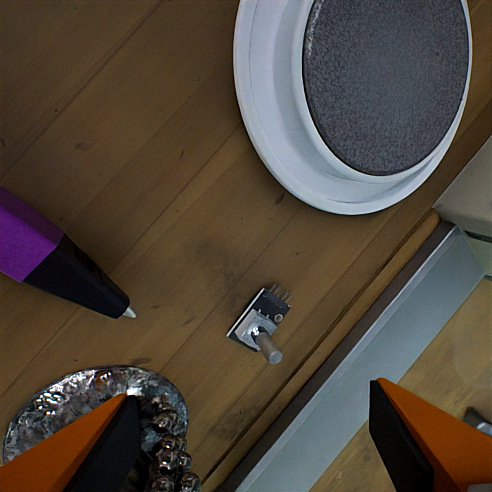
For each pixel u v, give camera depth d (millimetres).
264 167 141
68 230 120
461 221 179
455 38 130
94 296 113
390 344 191
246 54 115
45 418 130
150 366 147
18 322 122
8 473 60
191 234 137
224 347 159
